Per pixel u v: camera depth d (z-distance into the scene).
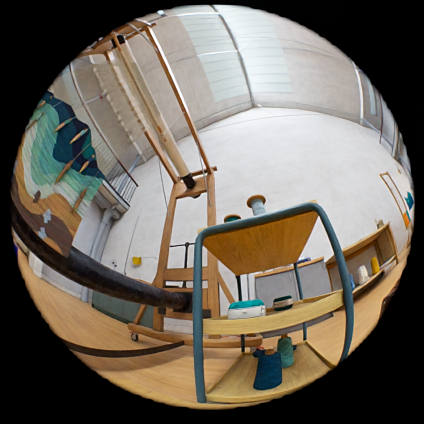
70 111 0.283
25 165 0.110
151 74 3.987
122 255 3.199
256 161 3.898
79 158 0.390
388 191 1.670
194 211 3.402
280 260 0.680
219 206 3.273
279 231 0.434
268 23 1.767
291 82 4.908
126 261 3.043
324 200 2.492
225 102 6.563
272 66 4.621
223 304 1.971
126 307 1.739
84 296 2.060
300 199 2.722
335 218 2.167
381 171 2.082
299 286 0.664
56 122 0.223
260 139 4.628
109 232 3.965
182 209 3.563
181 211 3.530
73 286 2.016
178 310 1.029
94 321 0.938
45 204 0.227
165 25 1.979
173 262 2.716
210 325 0.276
